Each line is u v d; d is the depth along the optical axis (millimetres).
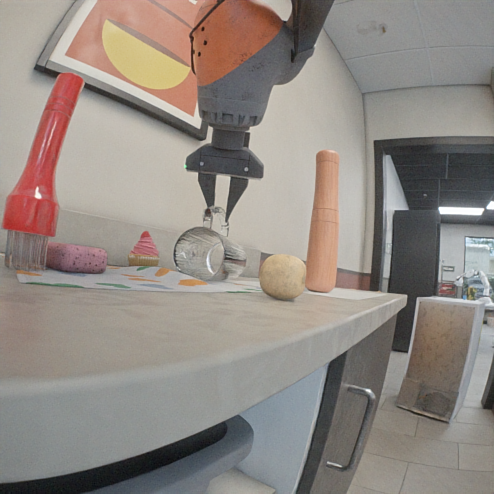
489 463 695
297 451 274
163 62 606
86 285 189
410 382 1584
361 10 1283
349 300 349
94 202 529
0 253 340
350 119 1897
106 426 53
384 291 3231
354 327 208
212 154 402
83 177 503
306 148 1275
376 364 460
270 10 260
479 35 1006
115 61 501
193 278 353
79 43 420
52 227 211
